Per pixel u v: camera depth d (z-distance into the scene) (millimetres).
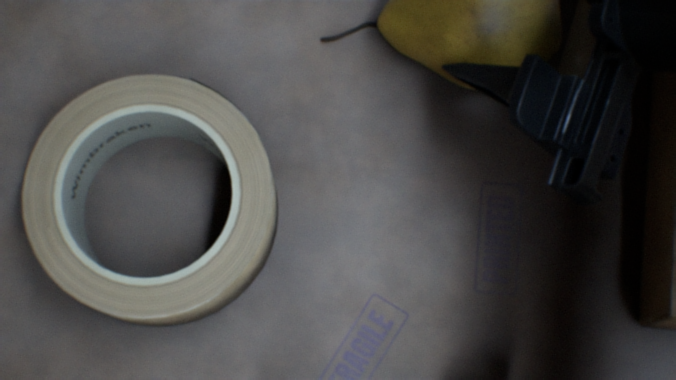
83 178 553
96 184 568
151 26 583
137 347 554
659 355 552
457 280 559
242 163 521
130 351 553
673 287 503
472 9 522
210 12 585
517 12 522
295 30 583
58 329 555
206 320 556
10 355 553
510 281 559
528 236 563
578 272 560
